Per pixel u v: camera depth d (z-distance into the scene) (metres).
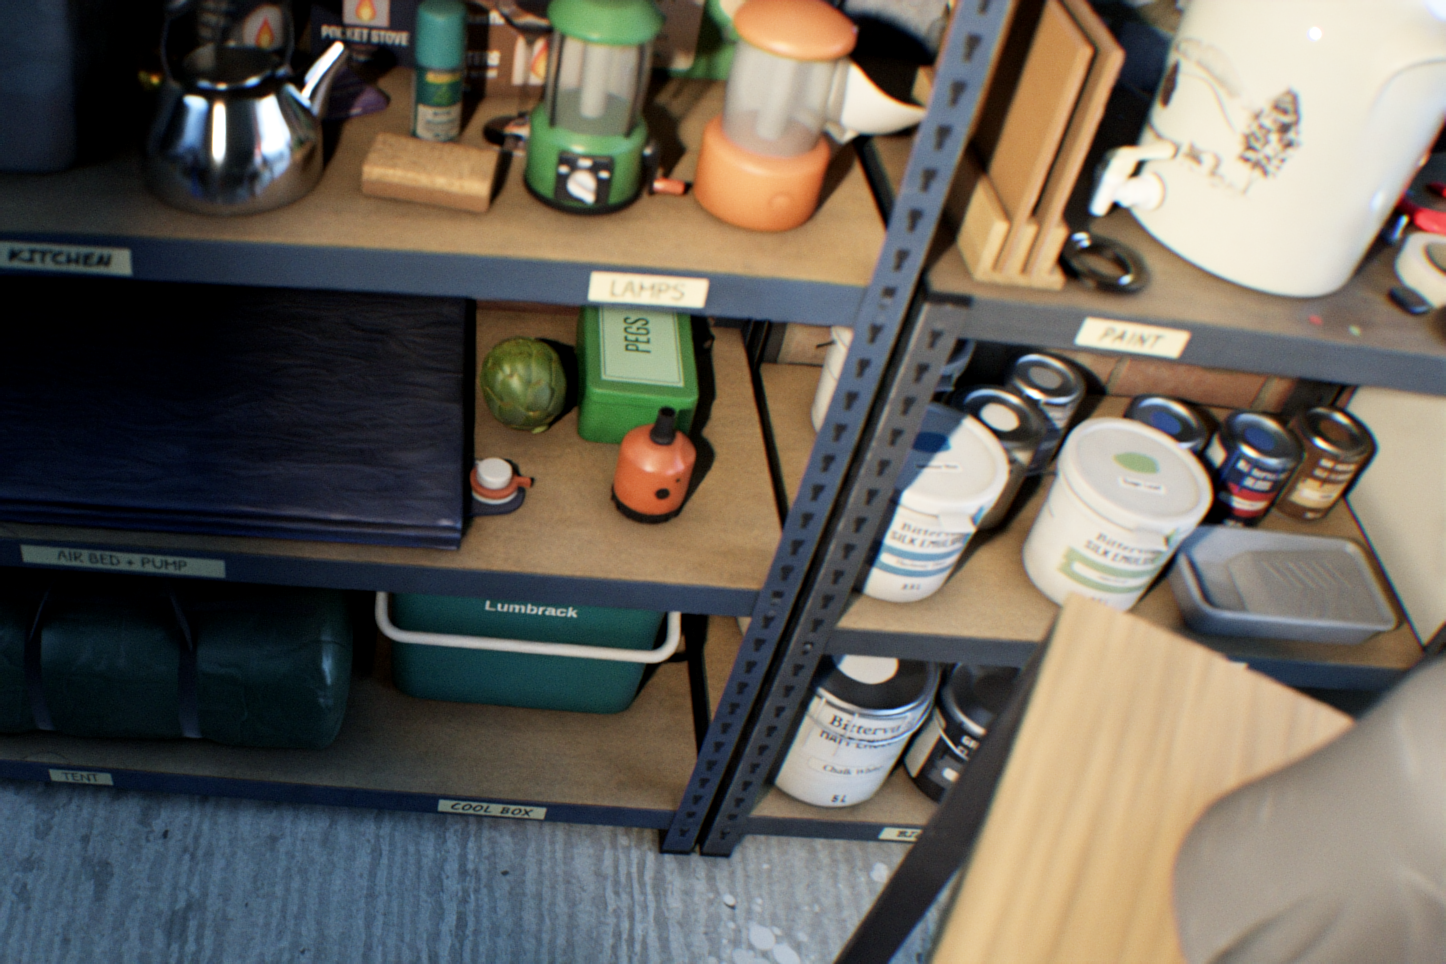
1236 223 1.072
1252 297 1.094
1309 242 1.051
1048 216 1.032
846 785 1.650
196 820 1.799
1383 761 0.592
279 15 1.276
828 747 1.605
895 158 1.220
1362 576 1.405
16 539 1.417
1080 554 1.365
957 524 1.295
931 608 1.422
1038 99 0.994
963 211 1.114
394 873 1.748
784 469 1.562
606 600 1.405
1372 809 0.594
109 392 1.501
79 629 1.627
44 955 1.668
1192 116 1.064
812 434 1.603
